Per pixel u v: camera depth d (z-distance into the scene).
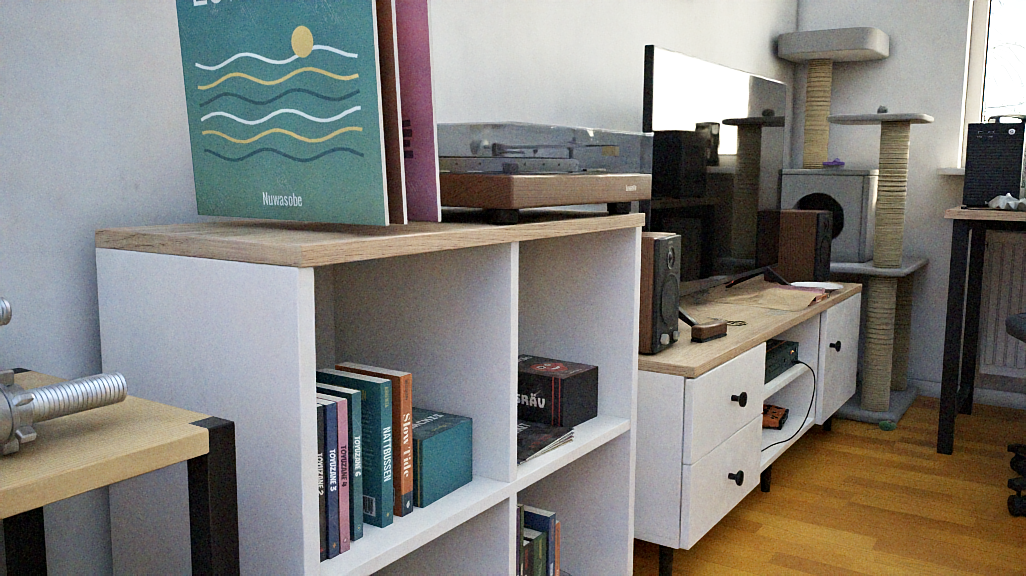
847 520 2.095
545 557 1.354
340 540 0.962
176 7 1.045
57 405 0.687
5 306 0.829
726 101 2.195
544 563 1.353
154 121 1.101
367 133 0.912
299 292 0.831
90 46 1.024
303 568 0.867
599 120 2.092
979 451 2.619
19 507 0.608
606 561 1.547
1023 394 3.077
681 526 1.646
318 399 0.950
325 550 0.948
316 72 0.937
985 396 3.144
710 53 2.655
